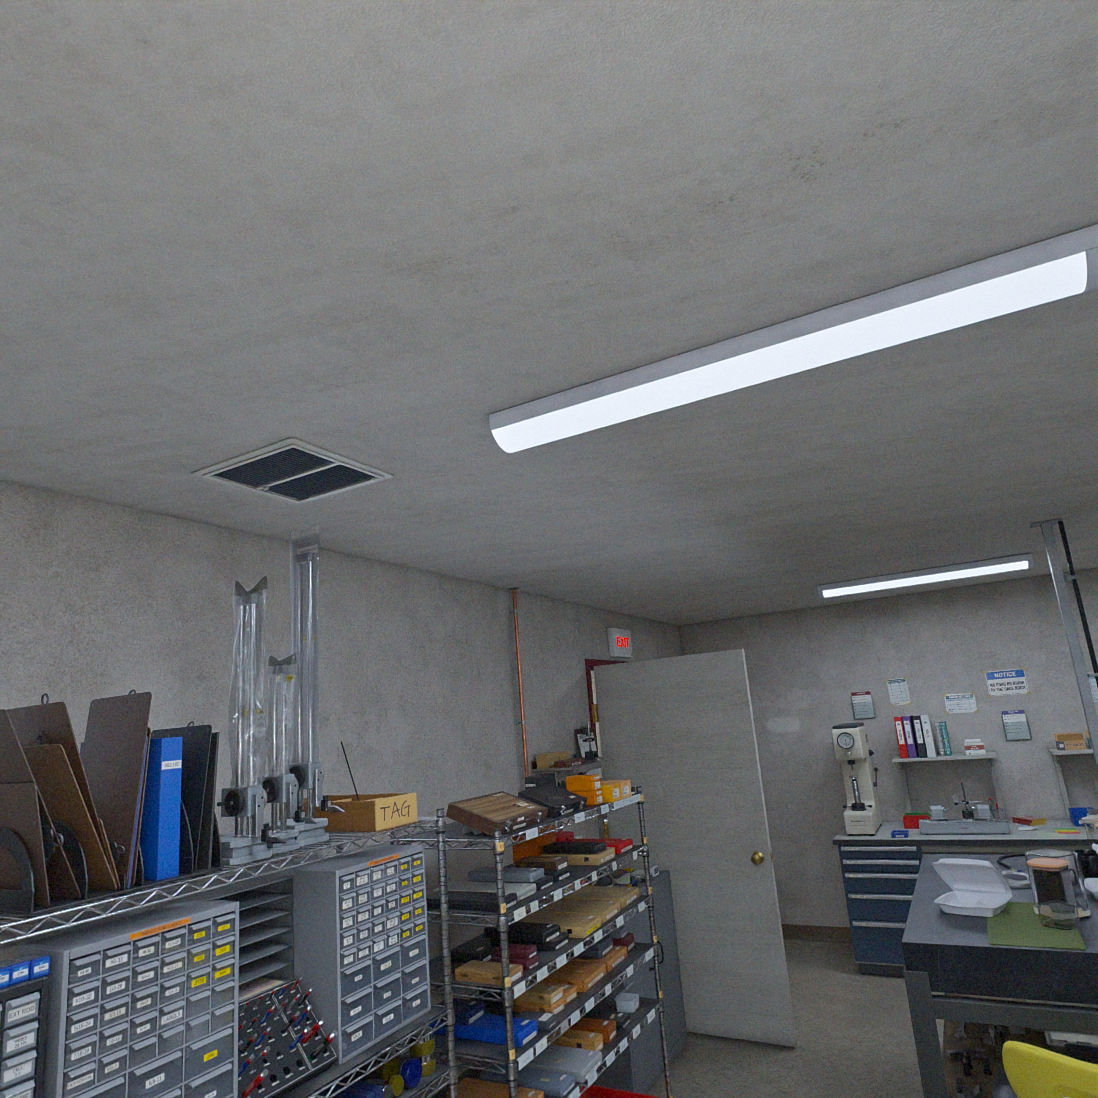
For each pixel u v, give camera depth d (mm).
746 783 4189
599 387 1627
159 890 1491
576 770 3884
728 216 1126
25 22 739
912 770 5461
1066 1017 2248
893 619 5688
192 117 869
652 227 1138
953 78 901
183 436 1757
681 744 4421
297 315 1296
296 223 1064
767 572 4230
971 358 1681
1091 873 2979
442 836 2288
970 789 5263
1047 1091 1750
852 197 1105
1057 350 1674
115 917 1697
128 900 1433
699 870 4250
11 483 1954
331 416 1715
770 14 798
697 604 5297
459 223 1093
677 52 836
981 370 1749
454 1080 2133
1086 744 4943
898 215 1155
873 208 1133
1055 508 3227
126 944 1454
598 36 809
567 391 1667
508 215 1085
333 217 1058
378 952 2040
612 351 1517
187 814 1653
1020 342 1620
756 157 1008
